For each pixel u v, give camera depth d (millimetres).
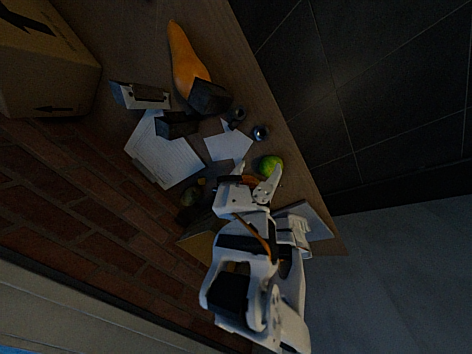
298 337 106
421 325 407
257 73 197
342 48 623
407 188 760
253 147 272
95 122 381
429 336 386
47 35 211
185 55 172
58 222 329
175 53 176
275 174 155
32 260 284
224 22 176
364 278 566
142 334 351
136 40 221
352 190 982
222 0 164
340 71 670
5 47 176
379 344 423
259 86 206
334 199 1015
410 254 542
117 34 225
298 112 833
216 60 203
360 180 967
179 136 231
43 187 331
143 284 413
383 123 738
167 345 420
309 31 623
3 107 239
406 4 509
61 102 286
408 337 404
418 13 513
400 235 610
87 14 220
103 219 396
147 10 193
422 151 758
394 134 752
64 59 222
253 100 220
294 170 275
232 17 171
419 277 482
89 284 332
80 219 361
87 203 382
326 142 886
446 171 711
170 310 441
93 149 442
